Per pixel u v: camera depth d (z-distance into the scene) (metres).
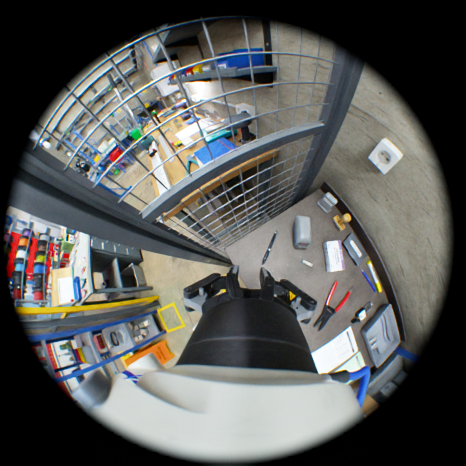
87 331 0.464
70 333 0.324
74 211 0.093
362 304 0.278
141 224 0.216
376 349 0.188
